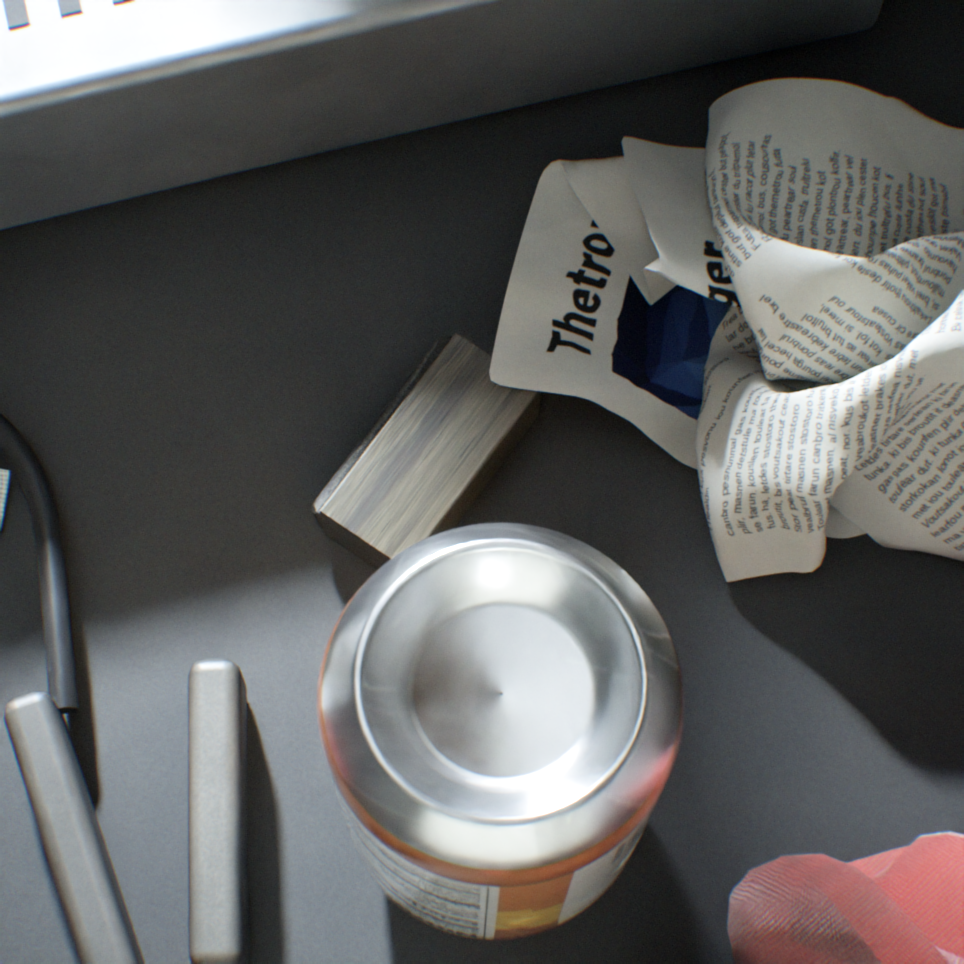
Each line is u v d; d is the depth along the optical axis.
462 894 0.399
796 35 0.534
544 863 0.374
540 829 0.369
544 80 0.523
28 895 0.477
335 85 0.499
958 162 0.524
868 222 0.502
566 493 0.508
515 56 0.508
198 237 0.528
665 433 0.506
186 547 0.503
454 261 0.527
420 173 0.534
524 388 0.495
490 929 0.442
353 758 0.376
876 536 0.501
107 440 0.511
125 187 0.518
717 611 0.499
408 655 0.384
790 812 0.484
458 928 0.447
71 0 0.478
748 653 0.496
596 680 0.383
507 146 0.537
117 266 0.526
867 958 0.395
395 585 0.381
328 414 0.514
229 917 0.455
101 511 0.506
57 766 0.467
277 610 0.498
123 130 0.493
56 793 0.465
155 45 0.475
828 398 0.472
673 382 0.513
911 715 0.492
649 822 0.483
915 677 0.494
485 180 0.534
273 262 0.526
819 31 0.535
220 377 0.517
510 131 0.538
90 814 0.467
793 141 0.508
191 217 0.530
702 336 0.520
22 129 0.480
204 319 0.521
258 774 0.486
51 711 0.473
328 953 0.474
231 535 0.504
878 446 0.491
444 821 0.369
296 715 0.491
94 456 0.510
